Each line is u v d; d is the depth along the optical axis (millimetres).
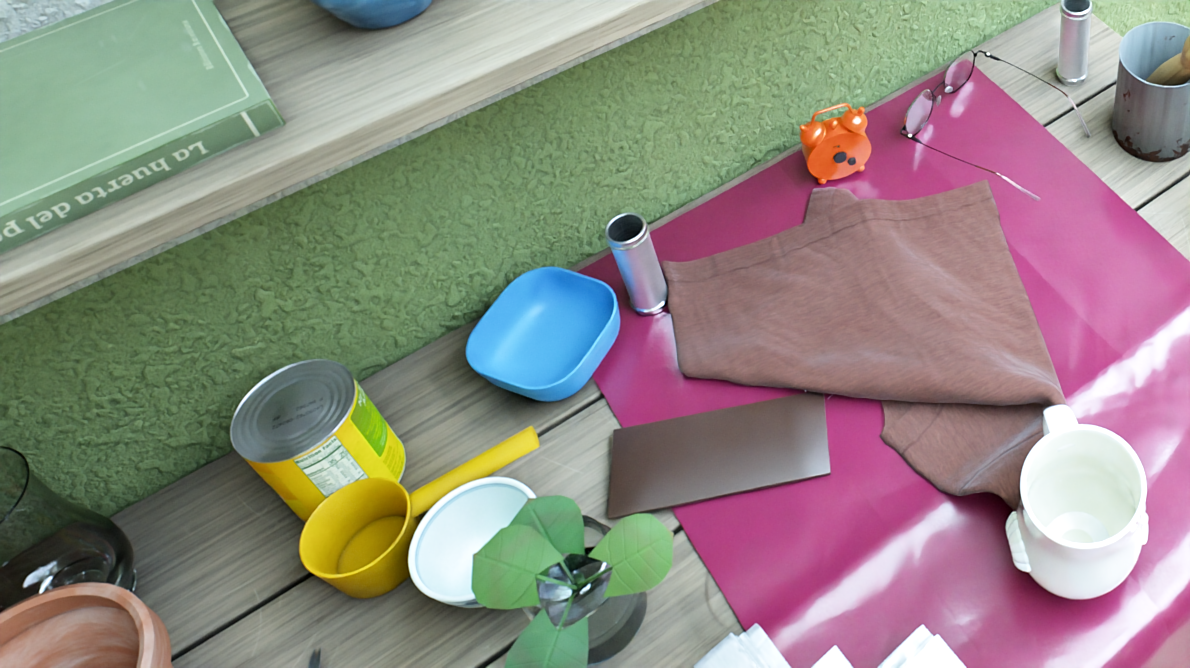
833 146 1036
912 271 973
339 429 772
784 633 773
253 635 764
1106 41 1230
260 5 661
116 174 547
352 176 818
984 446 872
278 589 787
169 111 572
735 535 823
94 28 614
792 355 912
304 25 650
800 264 987
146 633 662
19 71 588
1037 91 1170
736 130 1059
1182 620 805
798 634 774
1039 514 825
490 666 756
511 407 892
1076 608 793
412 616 777
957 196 1057
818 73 1093
